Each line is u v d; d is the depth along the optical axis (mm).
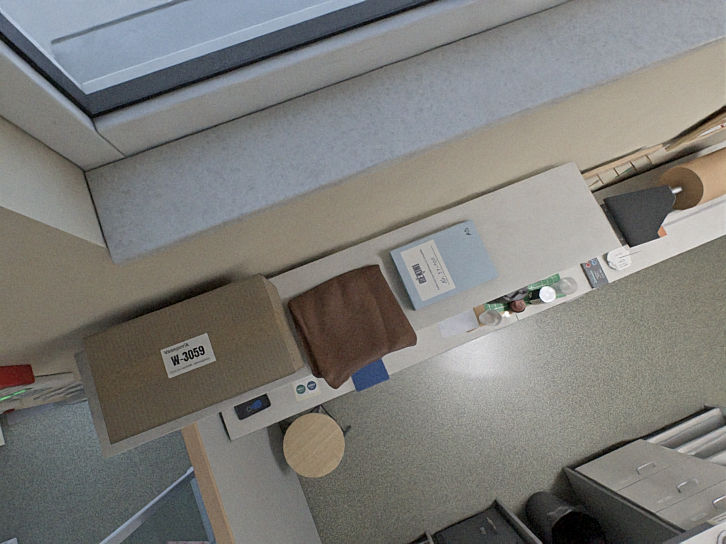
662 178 1434
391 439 2333
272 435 2111
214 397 664
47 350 775
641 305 2494
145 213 464
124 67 509
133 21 532
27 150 384
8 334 606
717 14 522
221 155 478
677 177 1378
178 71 430
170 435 2325
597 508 2090
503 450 2328
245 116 488
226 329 685
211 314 689
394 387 2387
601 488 1976
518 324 2464
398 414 2359
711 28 518
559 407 2376
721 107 1075
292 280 859
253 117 488
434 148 497
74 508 2248
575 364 2423
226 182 472
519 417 2363
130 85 426
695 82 751
